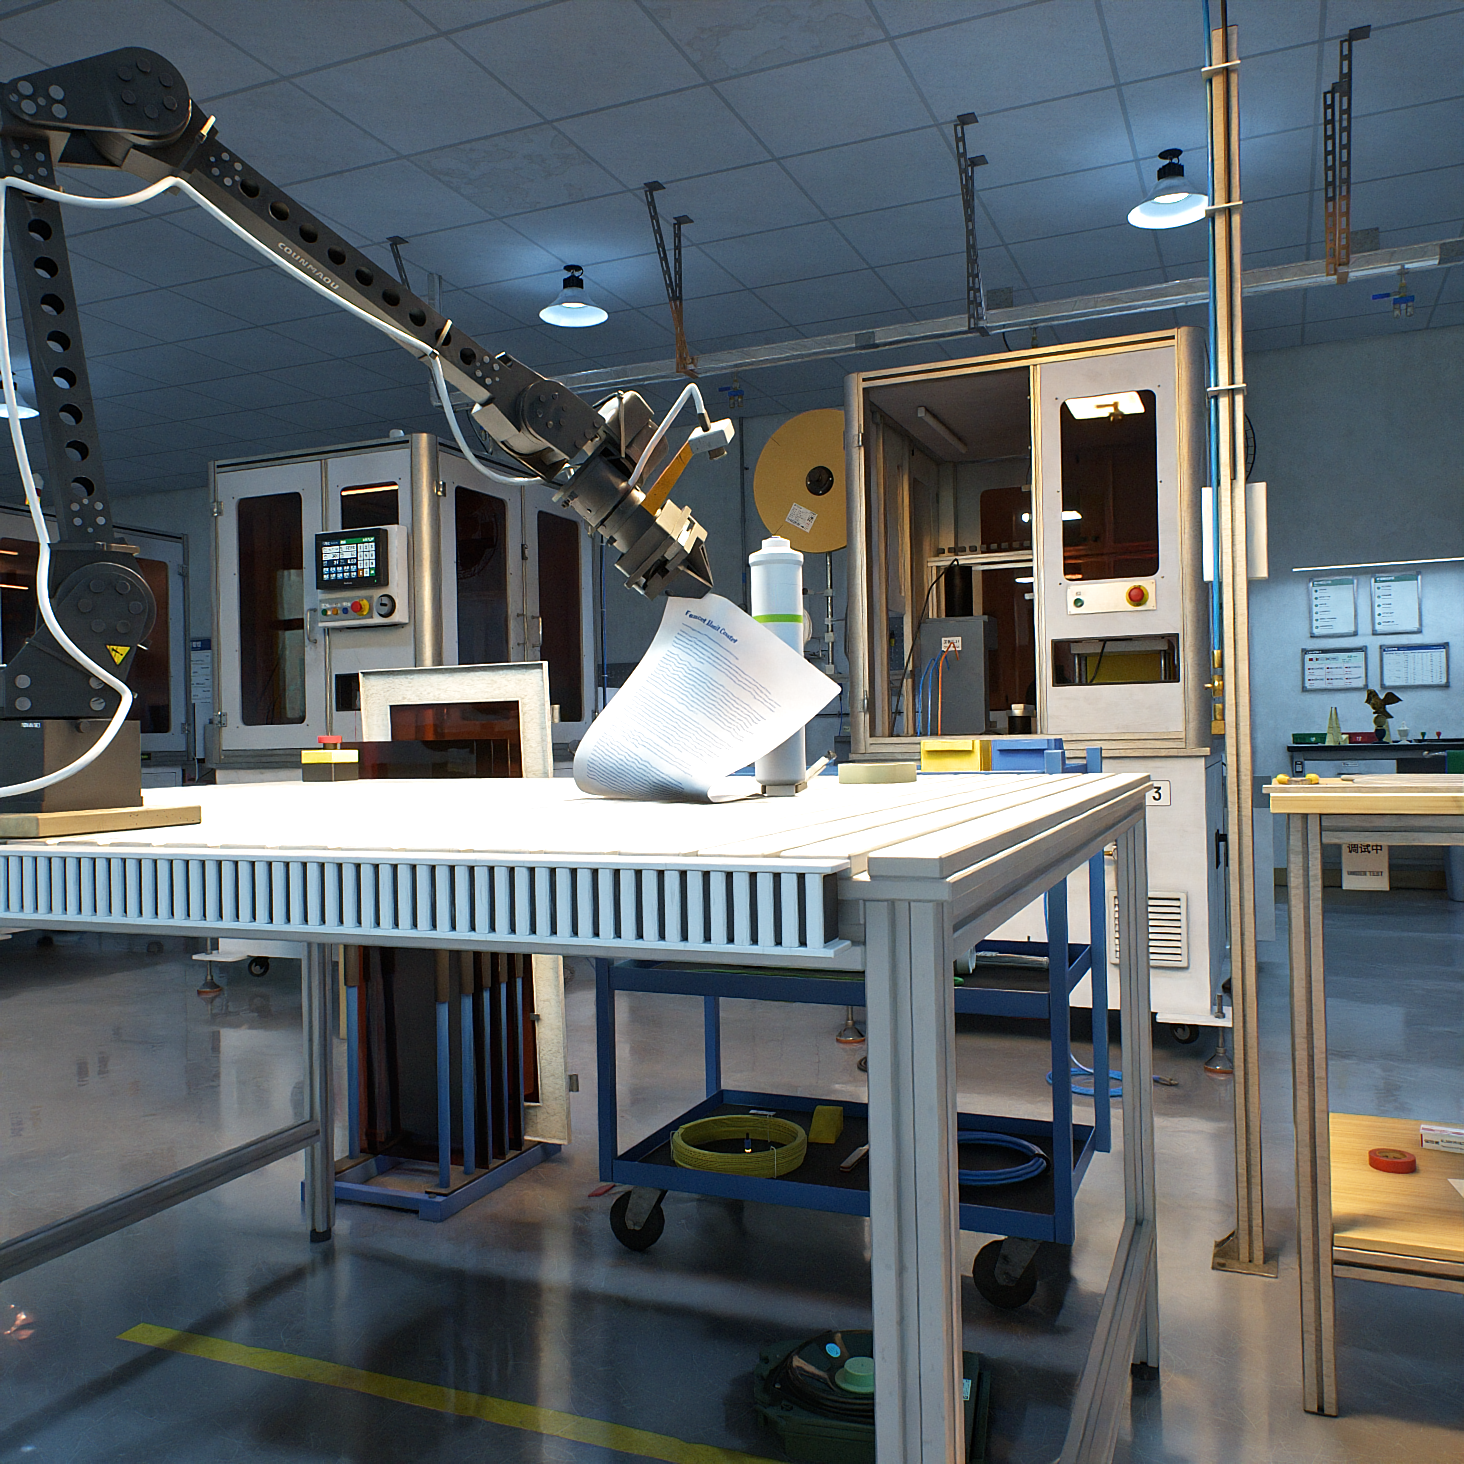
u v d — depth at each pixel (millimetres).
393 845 749
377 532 4294
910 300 6348
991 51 4064
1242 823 2145
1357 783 1748
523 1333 1934
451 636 4463
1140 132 4633
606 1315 1988
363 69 4098
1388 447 7077
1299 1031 1672
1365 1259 1643
